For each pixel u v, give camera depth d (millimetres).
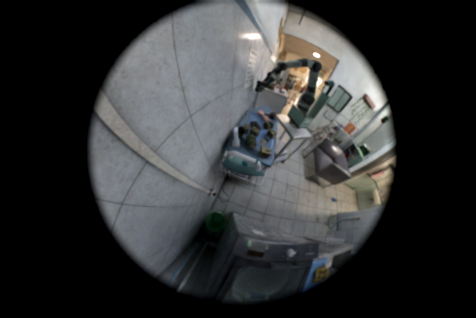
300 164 1623
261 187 1276
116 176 52
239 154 442
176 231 274
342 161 990
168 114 145
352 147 1807
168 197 213
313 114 731
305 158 1742
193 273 199
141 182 110
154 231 134
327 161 1147
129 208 70
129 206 71
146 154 110
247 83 545
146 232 101
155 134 130
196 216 539
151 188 141
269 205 1118
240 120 840
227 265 177
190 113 215
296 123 837
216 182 842
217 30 97
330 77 1043
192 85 168
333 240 306
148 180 131
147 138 113
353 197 1144
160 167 155
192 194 395
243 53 275
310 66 359
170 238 220
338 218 859
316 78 426
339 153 1108
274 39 587
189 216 411
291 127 910
